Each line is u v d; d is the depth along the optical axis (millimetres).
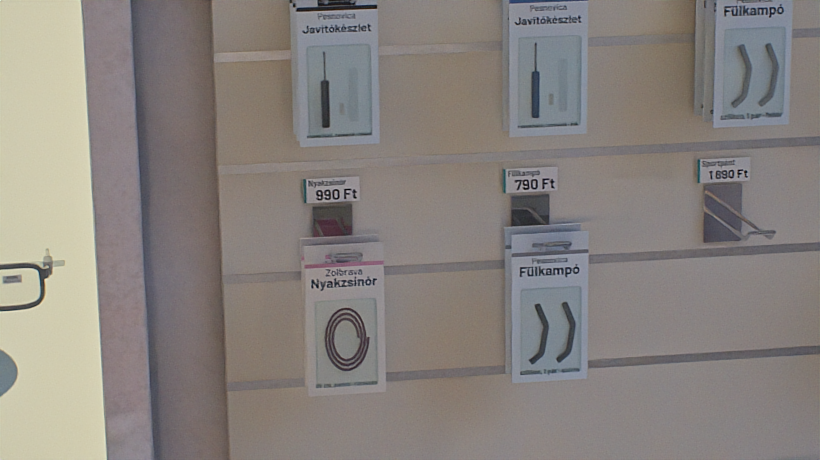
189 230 1896
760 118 1841
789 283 1969
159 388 1925
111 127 1733
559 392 1960
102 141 1734
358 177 1881
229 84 1850
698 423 1987
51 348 1847
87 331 1849
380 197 1893
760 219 1951
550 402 1961
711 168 1928
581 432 1972
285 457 1934
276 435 1928
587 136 1909
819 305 1979
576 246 1837
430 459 1955
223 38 1840
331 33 1765
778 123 1844
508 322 1878
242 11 1837
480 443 1959
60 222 1824
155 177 1881
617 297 1947
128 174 1743
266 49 1848
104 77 1723
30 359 1847
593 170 1917
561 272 1841
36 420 1860
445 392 1943
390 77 1870
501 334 1939
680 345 1967
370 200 1892
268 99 1858
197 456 1944
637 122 1913
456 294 1924
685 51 1905
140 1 1844
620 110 1908
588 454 1978
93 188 1742
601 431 1974
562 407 1963
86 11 1709
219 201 1873
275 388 1918
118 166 1741
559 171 1912
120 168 1741
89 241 1831
